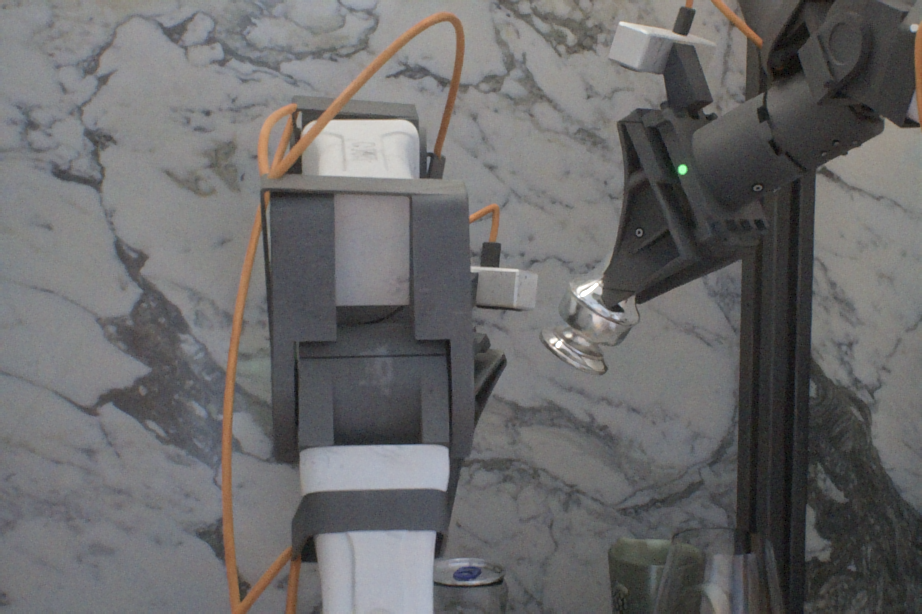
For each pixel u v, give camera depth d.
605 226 1.268
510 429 1.248
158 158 1.086
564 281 1.256
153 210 1.089
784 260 1.308
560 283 1.254
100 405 1.088
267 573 0.773
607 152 1.261
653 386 1.309
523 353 1.245
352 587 0.729
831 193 1.301
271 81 1.119
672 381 1.318
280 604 1.171
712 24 1.294
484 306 1.129
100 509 1.096
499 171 1.216
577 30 1.234
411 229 0.784
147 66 1.075
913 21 0.923
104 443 1.092
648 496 1.320
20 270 1.051
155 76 1.079
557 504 1.278
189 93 1.091
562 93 1.234
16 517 1.069
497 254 1.135
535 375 1.253
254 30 1.108
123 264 1.084
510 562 1.263
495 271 1.121
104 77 1.062
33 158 1.046
